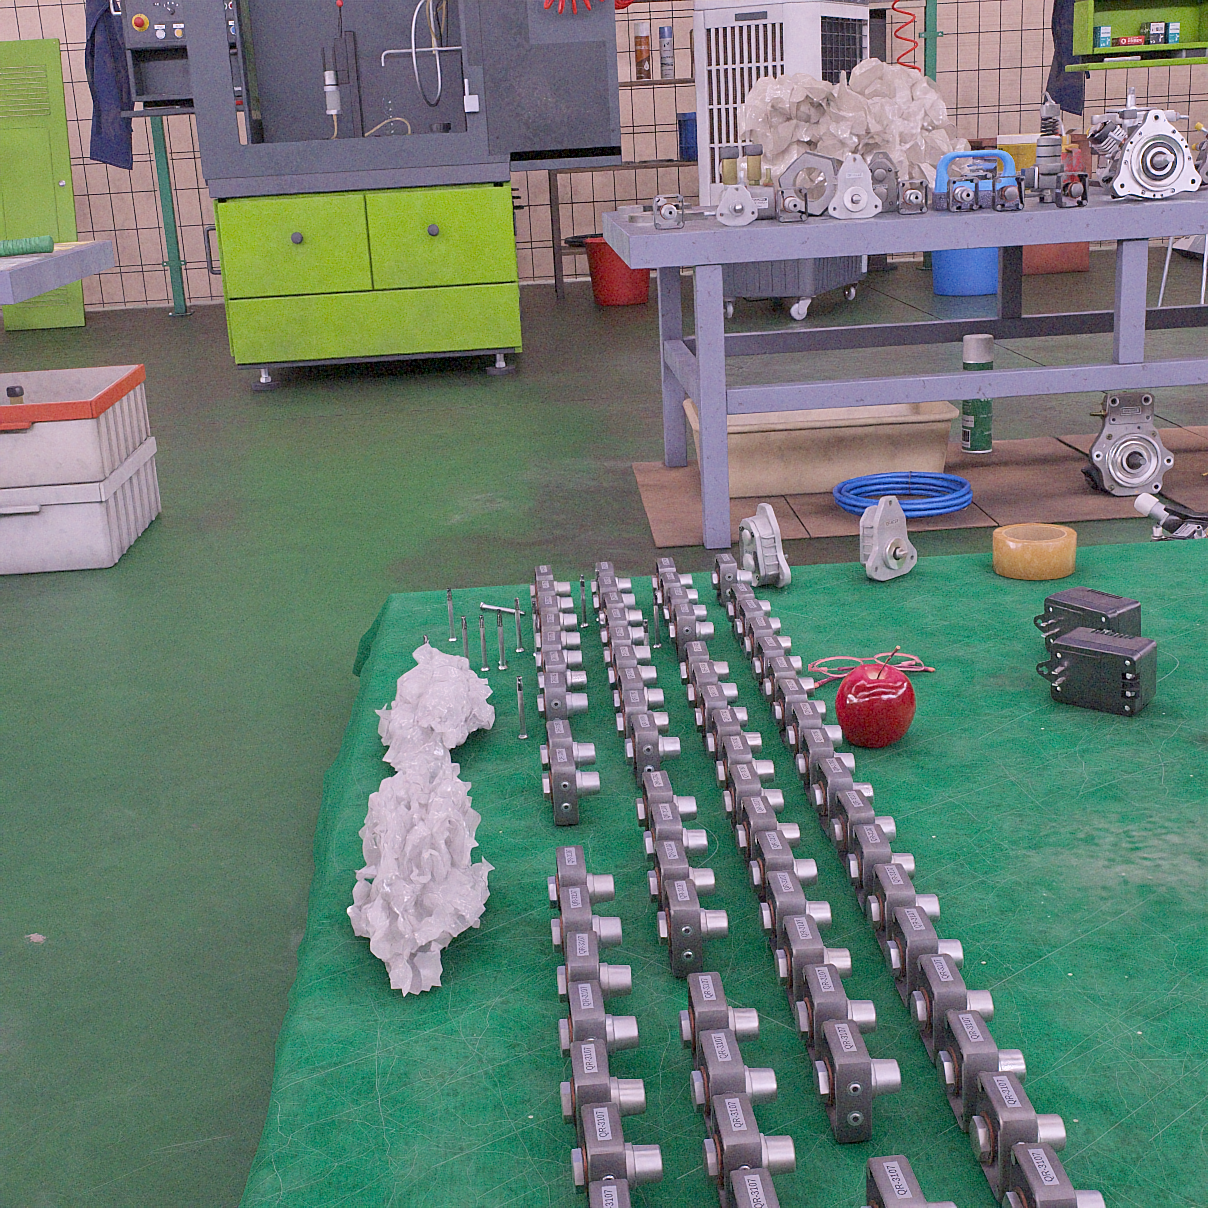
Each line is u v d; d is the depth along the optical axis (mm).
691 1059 1066
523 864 1361
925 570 2141
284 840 1793
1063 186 2809
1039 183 2847
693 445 3786
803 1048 1072
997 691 1692
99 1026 1436
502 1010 1139
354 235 4800
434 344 4904
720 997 1027
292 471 3749
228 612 2665
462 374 5057
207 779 1976
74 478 2933
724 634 1927
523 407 4414
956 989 1024
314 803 1887
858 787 1378
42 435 2907
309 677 2325
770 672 1669
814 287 5817
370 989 1177
